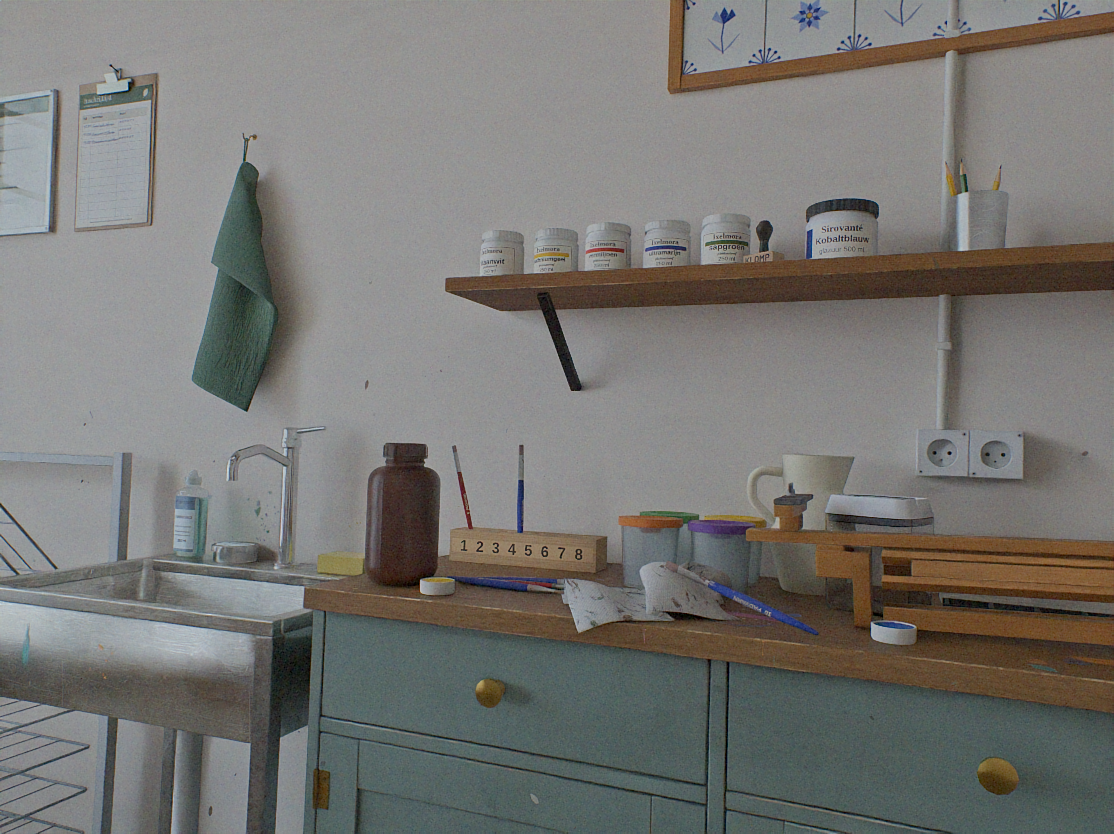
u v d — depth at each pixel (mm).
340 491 1643
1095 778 797
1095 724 799
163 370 1824
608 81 1468
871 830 866
